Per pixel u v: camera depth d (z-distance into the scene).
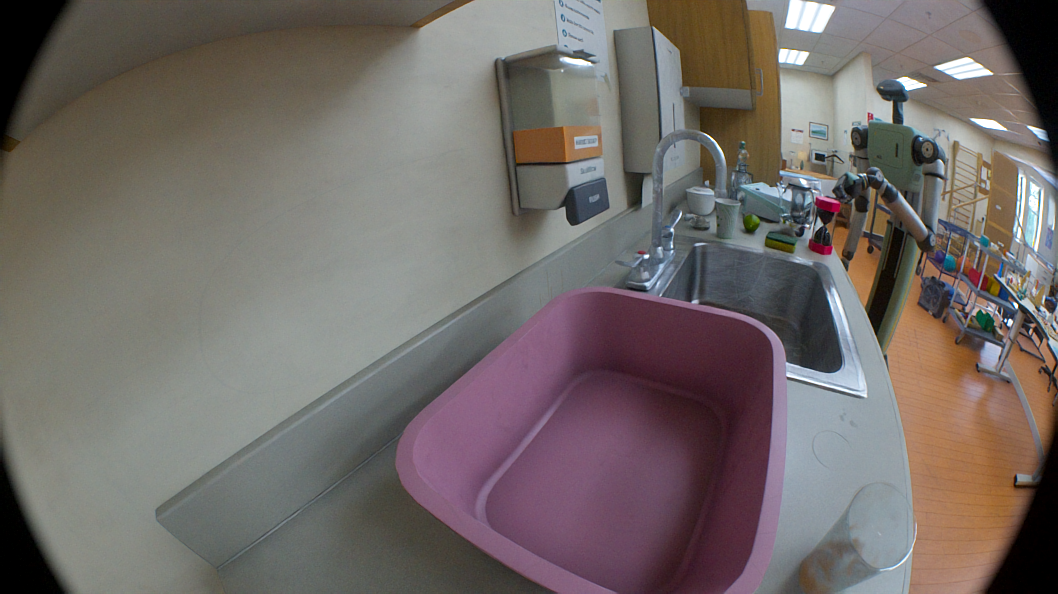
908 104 2.705
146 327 0.149
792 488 0.233
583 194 0.439
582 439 0.348
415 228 0.362
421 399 0.397
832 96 3.993
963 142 1.834
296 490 0.266
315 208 0.264
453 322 0.417
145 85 0.097
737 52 0.682
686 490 0.268
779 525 0.205
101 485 0.084
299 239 0.259
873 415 0.263
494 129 0.420
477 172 0.416
